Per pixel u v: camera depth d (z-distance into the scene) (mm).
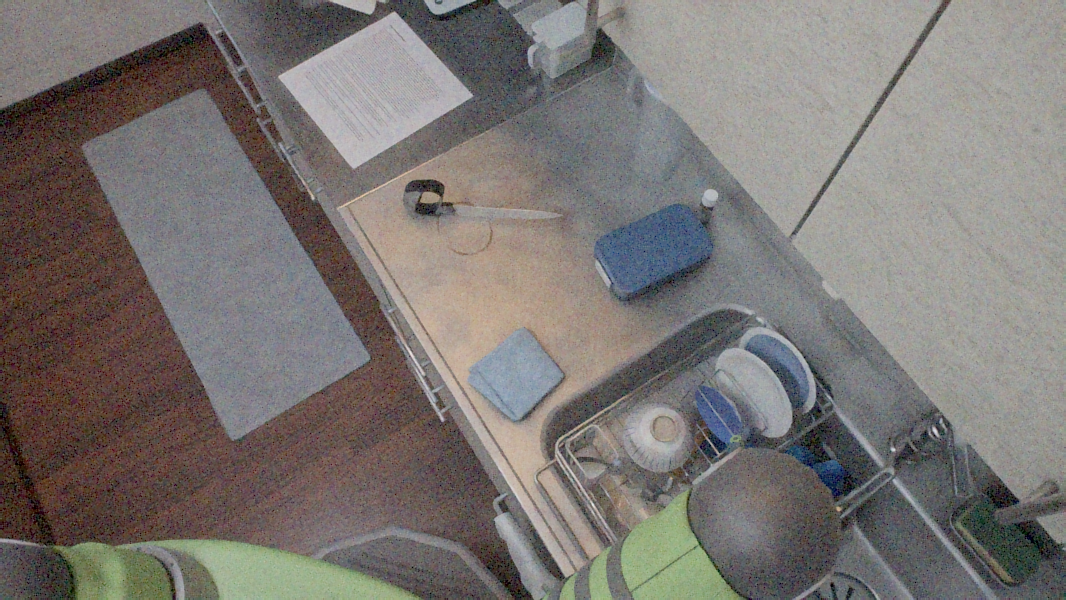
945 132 479
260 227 2334
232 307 2223
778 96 603
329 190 1401
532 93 1496
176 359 2160
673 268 1273
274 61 1524
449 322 1295
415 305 1307
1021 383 533
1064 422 517
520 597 1908
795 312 1308
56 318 2208
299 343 2177
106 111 2513
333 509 1993
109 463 2038
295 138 1448
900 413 1236
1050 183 433
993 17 411
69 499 1998
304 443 2064
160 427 2079
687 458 1234
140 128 2482
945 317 566
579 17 1451
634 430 1221
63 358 2158
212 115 2506
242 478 2024
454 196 1398
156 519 1979
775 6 554
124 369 2146
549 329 1291
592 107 1483
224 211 2357
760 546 473
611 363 1267
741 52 616
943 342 583
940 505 1176
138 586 827
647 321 1298
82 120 2497
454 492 2013
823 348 1281
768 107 622
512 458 1200
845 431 1239
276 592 924
